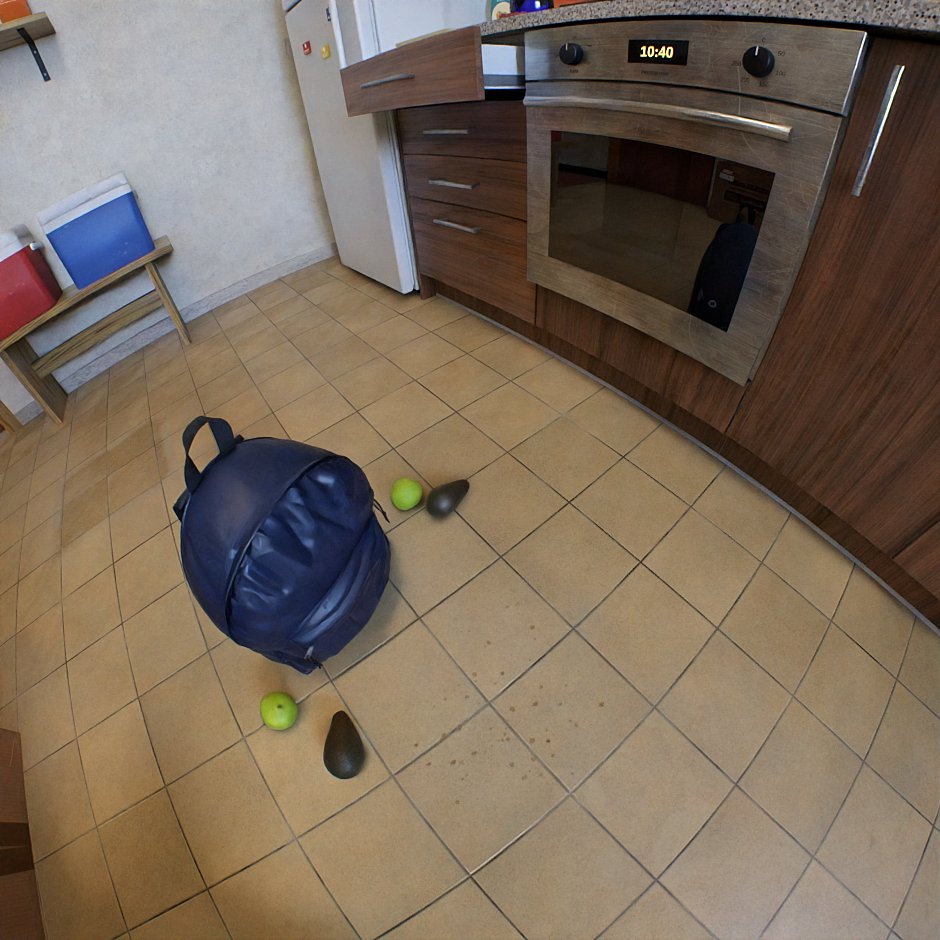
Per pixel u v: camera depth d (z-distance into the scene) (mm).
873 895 297
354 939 379
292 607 490
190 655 690
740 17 300
